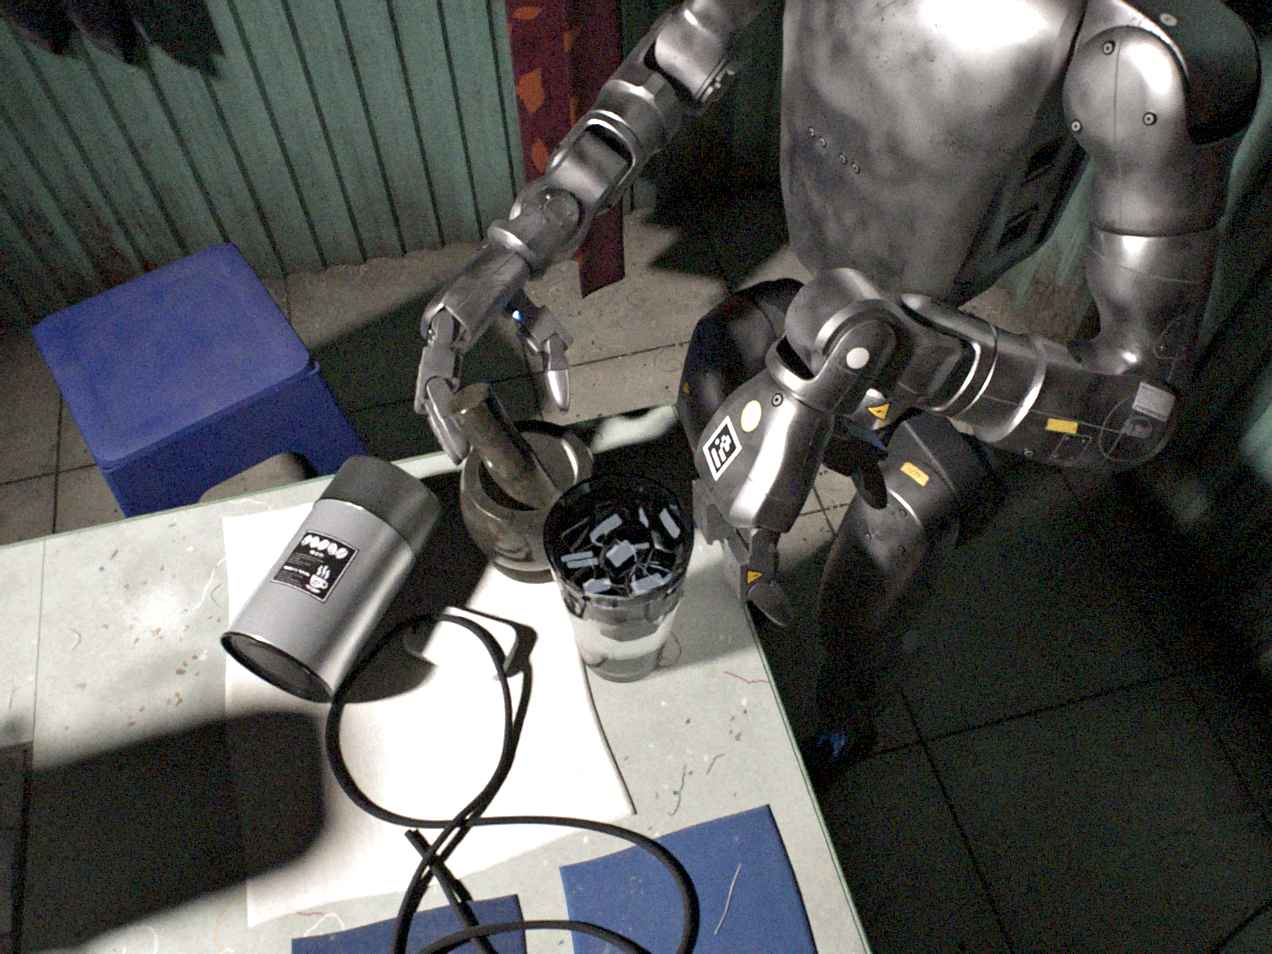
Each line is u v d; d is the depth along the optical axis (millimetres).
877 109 630
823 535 1662
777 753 687
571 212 766
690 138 1968
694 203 2088
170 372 1264
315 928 631
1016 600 1595
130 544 780
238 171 1771
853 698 1167
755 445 592
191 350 1283
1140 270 569
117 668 725
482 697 710
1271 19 1213
